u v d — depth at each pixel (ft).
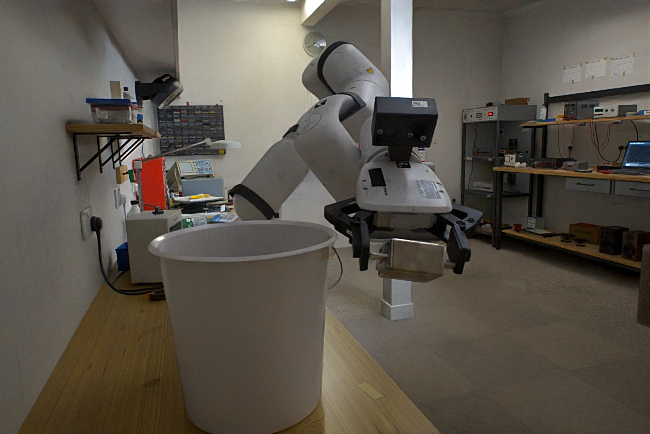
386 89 2.722
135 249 4.295
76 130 3.509
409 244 1.360
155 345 3.049
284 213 15.720
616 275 12.387
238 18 14.345
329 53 2.650
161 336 3.191
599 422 6.059
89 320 3.524
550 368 7.505
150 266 4.331
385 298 9.938
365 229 1.427
